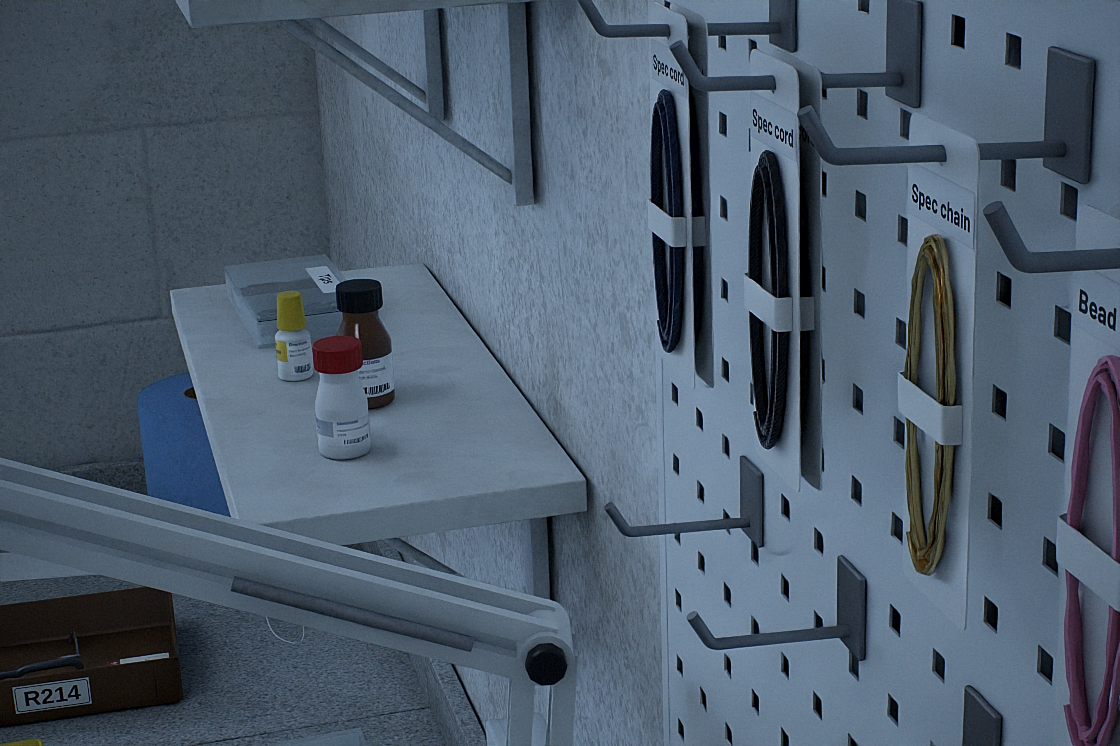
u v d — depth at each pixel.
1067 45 0.572
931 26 0.657
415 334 1.527
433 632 1.021
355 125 2.022
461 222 1.549
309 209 2.312
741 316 0.880
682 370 0.812
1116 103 0.549
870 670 0.781
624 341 1.132
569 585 1.340
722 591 0.956
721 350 0.913
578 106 1.167
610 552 1.222
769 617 0.892
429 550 1.894
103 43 2.192
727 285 0.943
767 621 0.896
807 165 0.670
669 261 0.792
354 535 1.212
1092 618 0.498
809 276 0.681
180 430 2.109
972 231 0.553
